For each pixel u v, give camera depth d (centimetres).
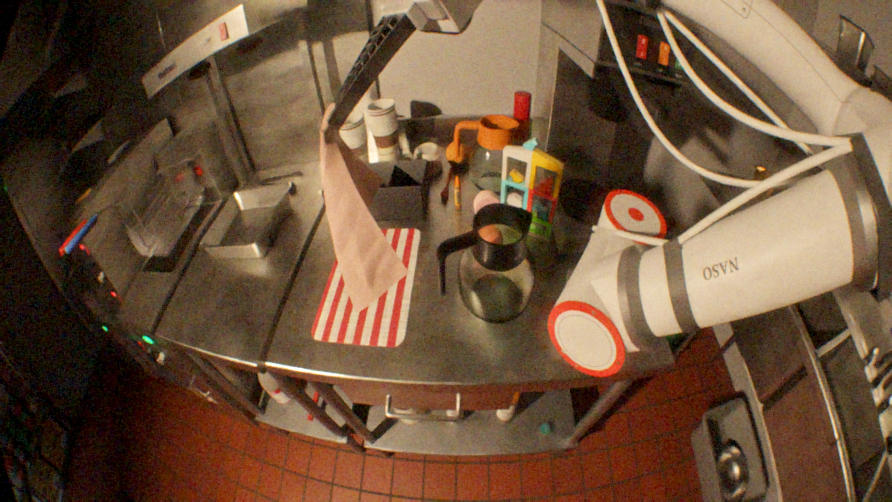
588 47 41.3
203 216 93.7
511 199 68.7
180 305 60.4
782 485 40.7
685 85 38.7
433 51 82.8
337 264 66.9
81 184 79.7
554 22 57.9
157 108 76.1
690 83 80.2
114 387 105.2
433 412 107.5
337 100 23.0
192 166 78.9
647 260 28.6
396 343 54.0
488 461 116.4
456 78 88.6
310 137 98.4
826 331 52.3
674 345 141.7
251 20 43.0
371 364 51.4
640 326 28.1
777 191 77.8
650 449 110.7
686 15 21.7
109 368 113.3
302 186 93.8
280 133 96.0
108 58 47.5
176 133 86.9
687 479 96.9
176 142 76.1
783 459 43.9
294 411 104.3
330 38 76.1
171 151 72.8
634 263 29.6
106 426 82.5
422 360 52.1
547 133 72.8
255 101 86.0
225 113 86.7
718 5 17.0
